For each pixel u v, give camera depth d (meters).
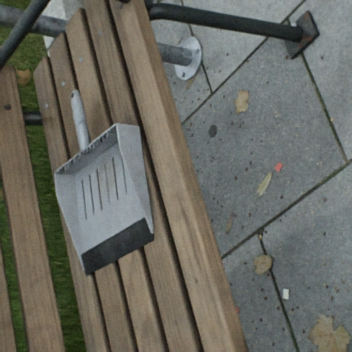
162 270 1.245
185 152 1.257
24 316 1.398
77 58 1.562
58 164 1.589
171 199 1.242
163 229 1.256
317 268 1.567
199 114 1.948
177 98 2.035
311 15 1.643
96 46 1.500
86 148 1.399
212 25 1.531
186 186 1.216
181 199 1.219
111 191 1.394
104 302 1.386
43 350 1.370
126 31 1.410
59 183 1.491
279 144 1.693
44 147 2.392
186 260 1.194
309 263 1.587
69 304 2.178
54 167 1.603
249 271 1.736
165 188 1.259
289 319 1.620
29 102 2.544
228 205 1.819
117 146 1.393
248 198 1.762
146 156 1.325
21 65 2.587
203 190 1.905
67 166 1.471
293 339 1.602
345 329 1.492
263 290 1.693
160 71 1.337
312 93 1.624
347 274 1.500
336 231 1.534
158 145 1.288
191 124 1.972
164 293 1.234
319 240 1.569
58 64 1.632
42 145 2.355
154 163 1.293
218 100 1.889
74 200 1.497
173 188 1.240
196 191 1.220
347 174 1.524
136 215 1.316
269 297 1.675
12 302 2.506
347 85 1.545
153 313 1.259
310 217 1.596
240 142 1.804
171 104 1.304
